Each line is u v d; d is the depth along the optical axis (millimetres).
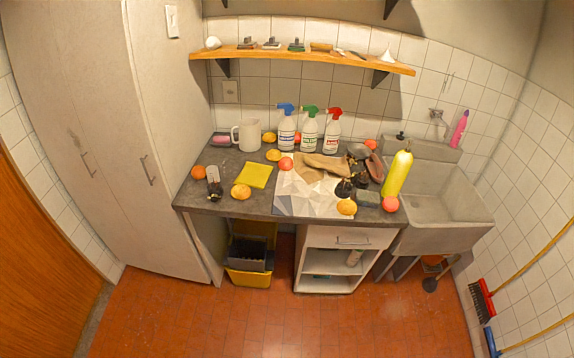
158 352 994
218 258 1357
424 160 1157
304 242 951
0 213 532
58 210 839
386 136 1146
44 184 746
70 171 788
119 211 924
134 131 633
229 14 859
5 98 466
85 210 975
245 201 843
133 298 1242
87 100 562
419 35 825
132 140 656
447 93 970
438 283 1387
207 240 1144
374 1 766
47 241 824
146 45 539
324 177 966
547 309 506
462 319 1125
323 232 866
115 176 773
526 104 820
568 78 482
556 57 527
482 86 899
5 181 568
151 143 663
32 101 556
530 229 773
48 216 798
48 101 560
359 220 786
